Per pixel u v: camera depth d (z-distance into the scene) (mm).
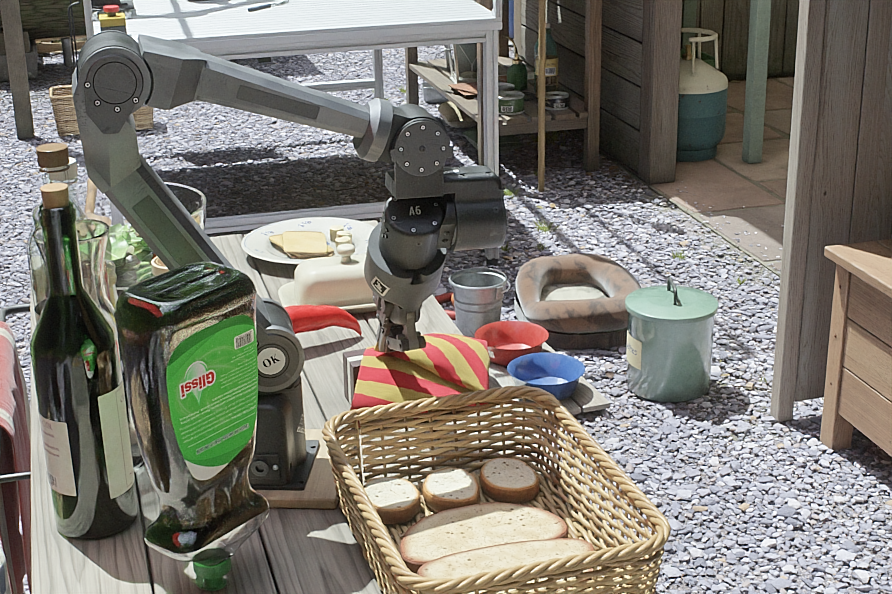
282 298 1715
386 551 1040
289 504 1264
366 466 1276
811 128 2846
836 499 2768
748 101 4969
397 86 6215
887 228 2997
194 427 1055
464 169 1275
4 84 6526
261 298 1301
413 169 1230
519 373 3239
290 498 1262
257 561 1184
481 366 1462
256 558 1189
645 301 3185
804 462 2941
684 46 5450
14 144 5523
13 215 4620
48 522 1248
